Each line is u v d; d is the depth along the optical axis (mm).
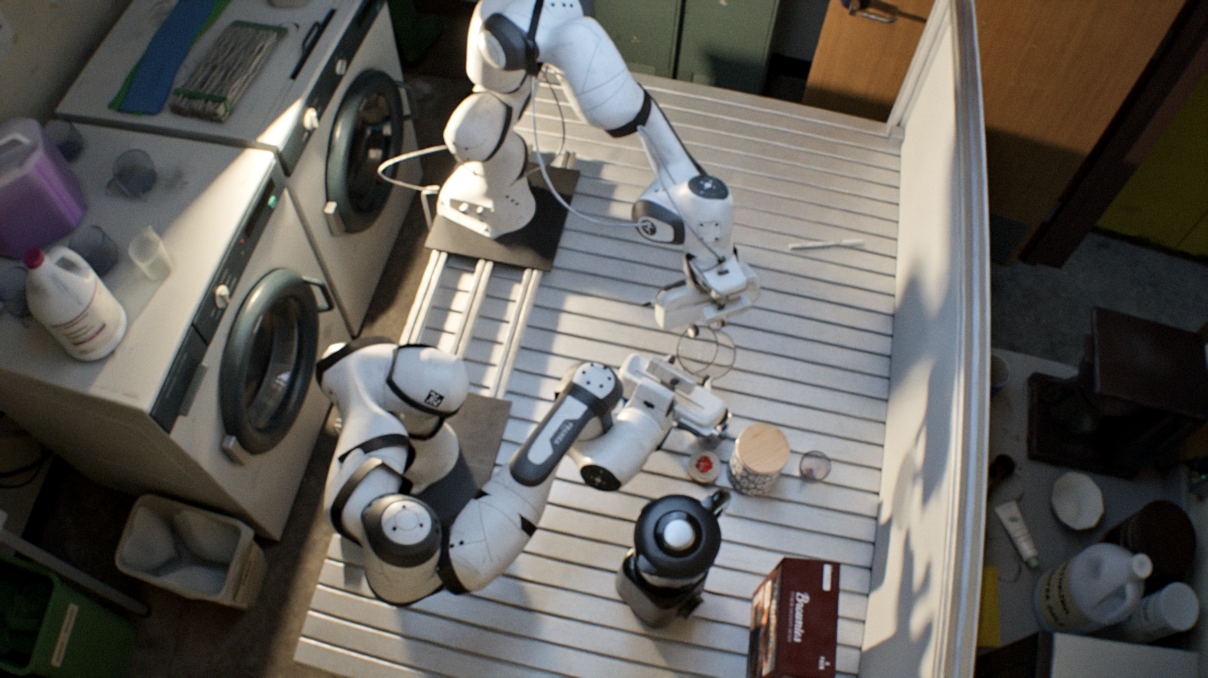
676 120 2244
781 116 2260
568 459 1814
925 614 1328
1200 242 2978
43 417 2006
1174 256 3126
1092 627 1467
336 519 1262
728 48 2863
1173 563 1489
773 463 1669
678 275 2024
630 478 1459
